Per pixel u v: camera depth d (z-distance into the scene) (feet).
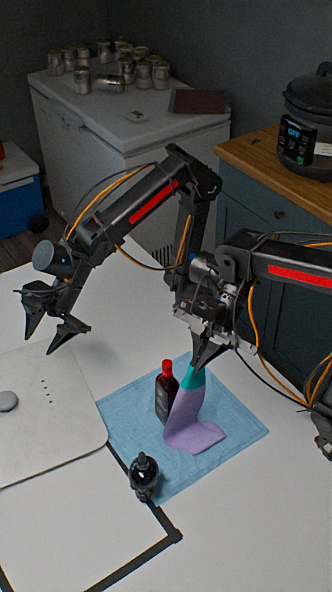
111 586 2.799
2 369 3.823
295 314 6.513
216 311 2.788
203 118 7.442
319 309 6.091
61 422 3.478
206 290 8.844
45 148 9.507
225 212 6.839
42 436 3.405
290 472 3.284
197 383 3.156
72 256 3.272
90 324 4.259
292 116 5.396
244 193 6.340
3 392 3.558
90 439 3.405
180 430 3.431
